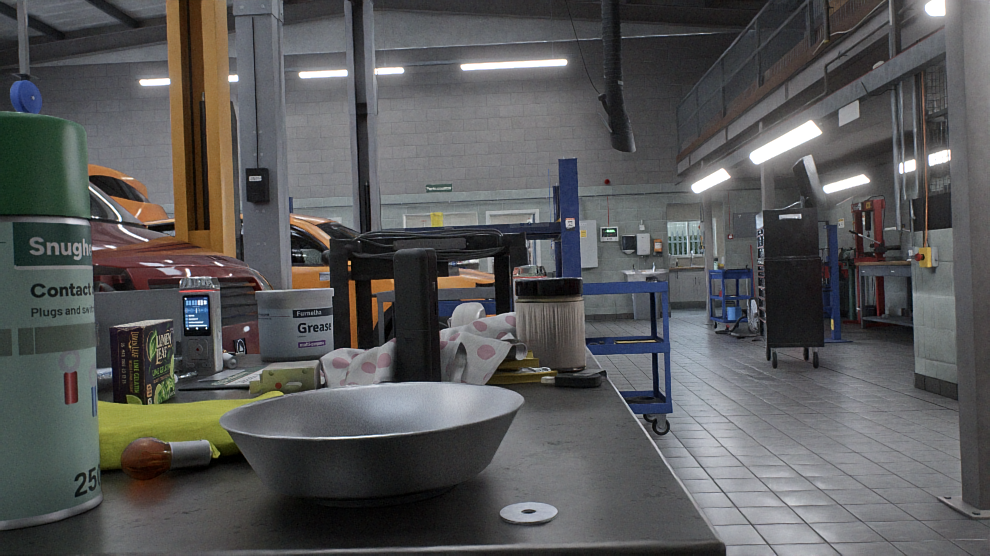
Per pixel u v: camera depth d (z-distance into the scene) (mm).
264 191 4892
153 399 627
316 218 6256
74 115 14047
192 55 4221
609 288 4103
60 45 13945
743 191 13556
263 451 318
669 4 13597
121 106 14010
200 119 4144
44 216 334
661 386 5828
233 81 13924
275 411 406
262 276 4965
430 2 13666
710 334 10021
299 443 305
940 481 3099
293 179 13884
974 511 2666
